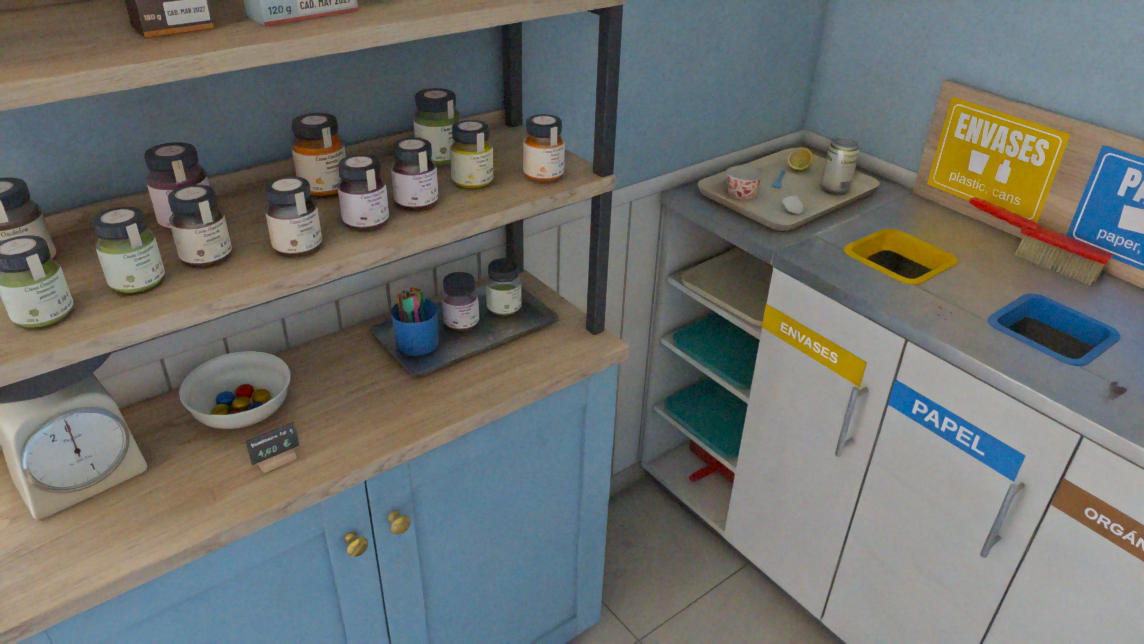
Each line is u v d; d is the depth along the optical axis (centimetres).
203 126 120.1
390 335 149.0
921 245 170.5
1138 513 125.3
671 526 226.8
